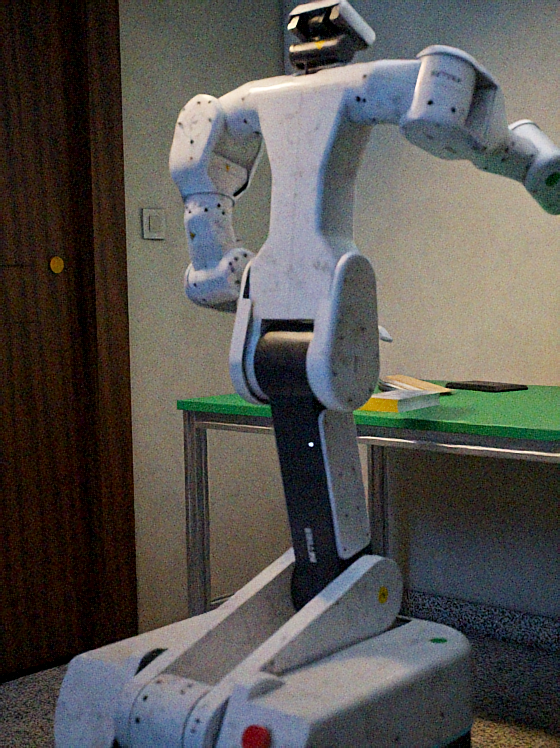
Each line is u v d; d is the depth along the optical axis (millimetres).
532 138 2120
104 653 2030
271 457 3745
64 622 3239
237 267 2147
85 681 1990
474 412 2499
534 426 2249
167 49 3371
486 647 3256
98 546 3263
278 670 1901
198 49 3457
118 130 3231
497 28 3205
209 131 2141
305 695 1805
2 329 3051
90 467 3262
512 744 2582
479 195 3279
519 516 3265
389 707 1855
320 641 1982
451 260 3355
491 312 3279
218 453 3576
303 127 2038
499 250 3248
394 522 3556
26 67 3075
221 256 2150
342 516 2086
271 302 2065
